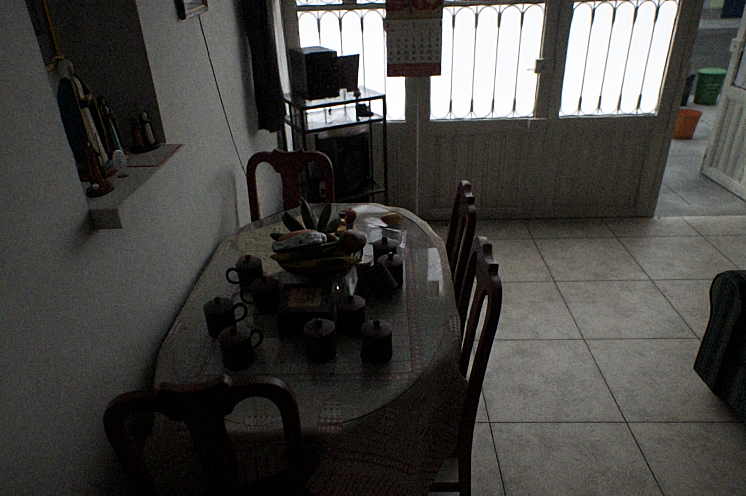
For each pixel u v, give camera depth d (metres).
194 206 2.041
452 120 3.777
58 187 1.217
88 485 1.318
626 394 2.479
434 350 1.584
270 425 1.347
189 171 1.997
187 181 1.976
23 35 1.114
